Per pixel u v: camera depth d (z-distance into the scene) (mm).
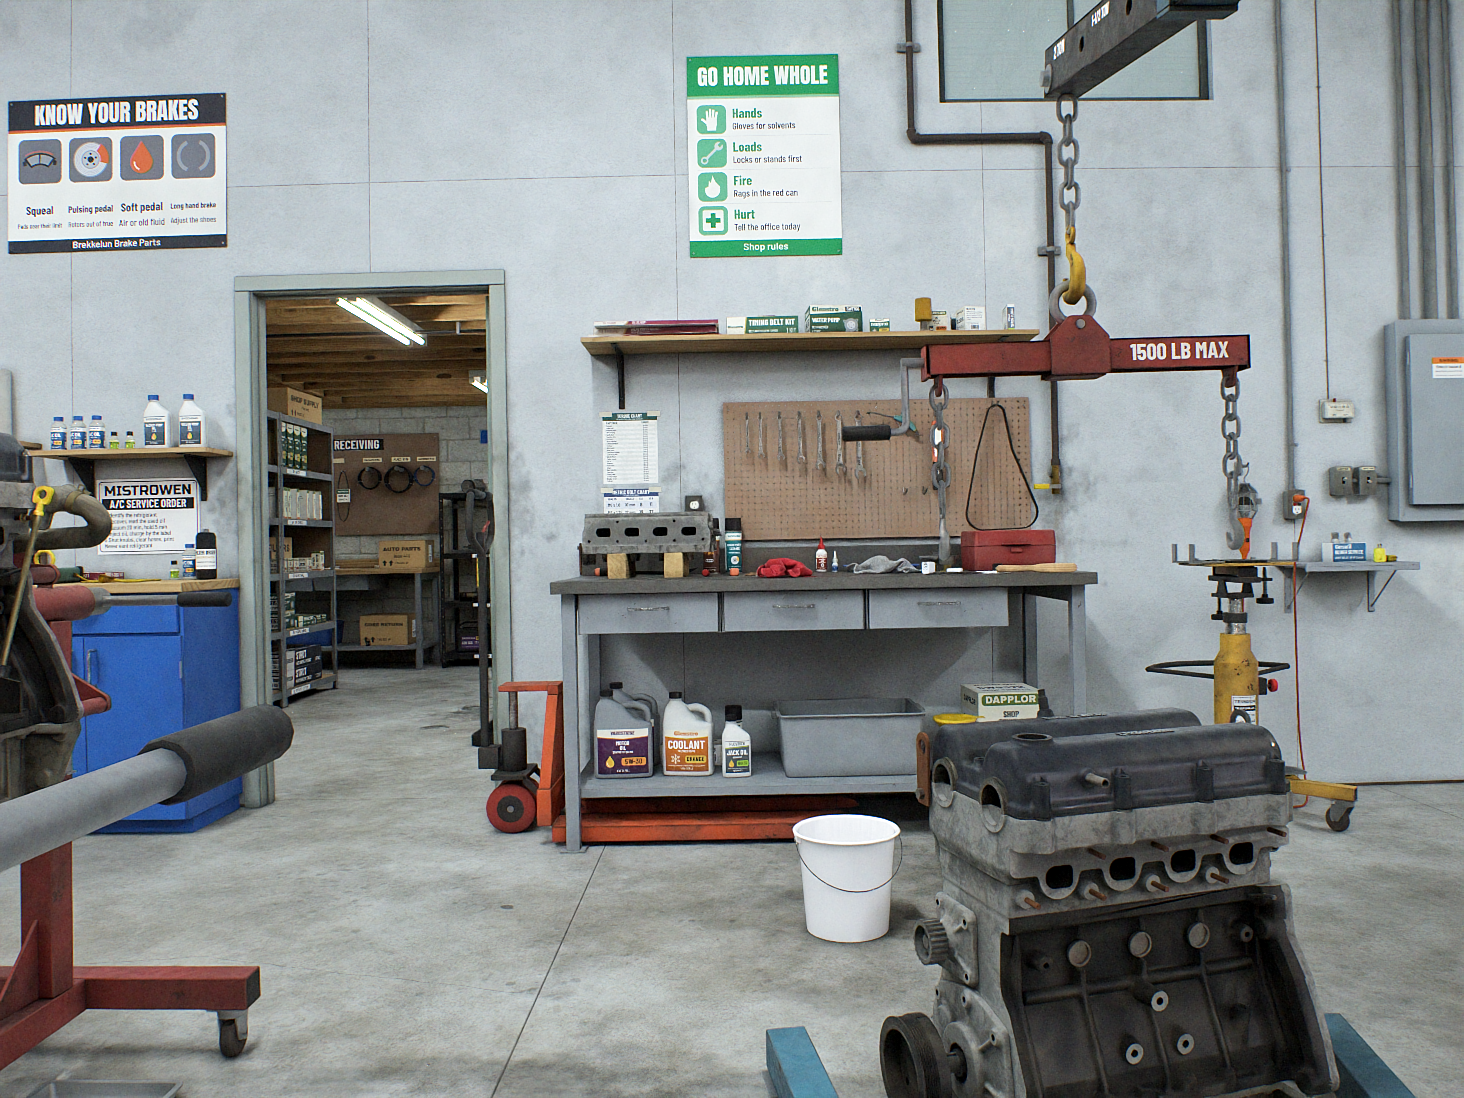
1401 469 4091
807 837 2693
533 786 3731
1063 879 1436
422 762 5040
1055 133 4177
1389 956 2483
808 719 3651
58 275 4189
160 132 4181
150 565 4191
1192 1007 1476
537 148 4183
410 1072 2034
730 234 4176
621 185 4182
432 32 4183
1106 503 4180
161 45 4186
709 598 3508
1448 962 2435
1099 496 4180
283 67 4185
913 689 4184
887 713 3657
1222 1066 1453
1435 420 4059
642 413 4183
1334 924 2702
